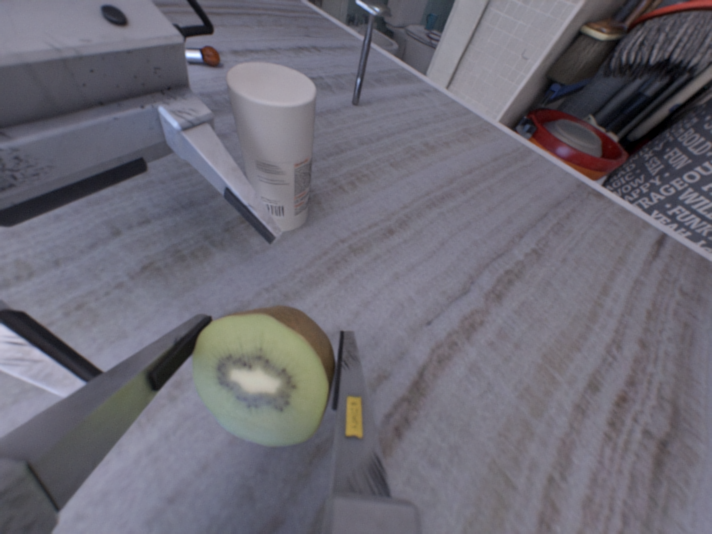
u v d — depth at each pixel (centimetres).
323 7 149.1
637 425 17.6
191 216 19.7
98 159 9.6
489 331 19.4
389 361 16.5
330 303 18.0
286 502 11.8
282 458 12.7
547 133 61.1
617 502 14.7
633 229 32.7
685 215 56.5
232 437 12.7
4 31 6.3
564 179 36.9
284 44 44.0
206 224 19.6
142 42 8.1
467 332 19.0
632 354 21.1
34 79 6.9
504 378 17.5
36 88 7.0
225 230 19.7
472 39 57.2
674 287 27.5
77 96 7.9
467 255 23.7
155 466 11.6
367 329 17.5
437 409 15.5
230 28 42.9
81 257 16.2
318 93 36.2
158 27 8.5
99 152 9.4
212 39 38.9
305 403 8.2
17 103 7.0
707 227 54.8
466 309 20.2
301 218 20.6
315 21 55.2
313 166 26.5
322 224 22.1
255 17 48.6
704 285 28.9
